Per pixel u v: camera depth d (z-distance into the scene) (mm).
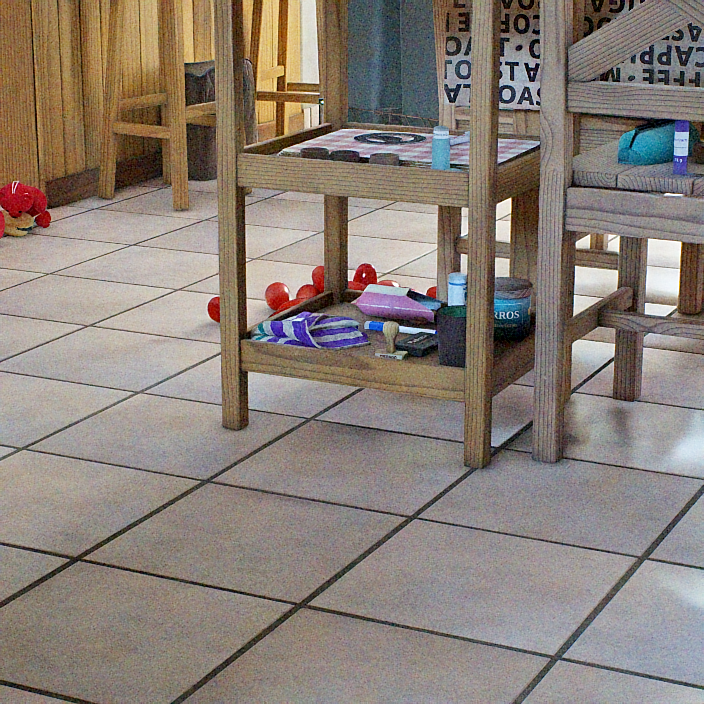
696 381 3117
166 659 2036
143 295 3728
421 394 2688
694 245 3533
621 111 2501
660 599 2201
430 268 3973
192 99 4988
